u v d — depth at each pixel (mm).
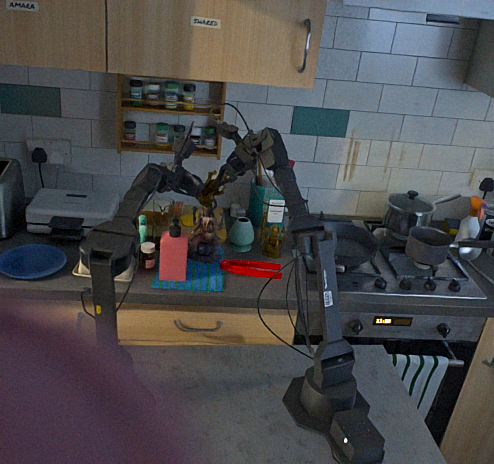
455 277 1814
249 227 1839
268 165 1403
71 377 75
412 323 1754
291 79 1641
